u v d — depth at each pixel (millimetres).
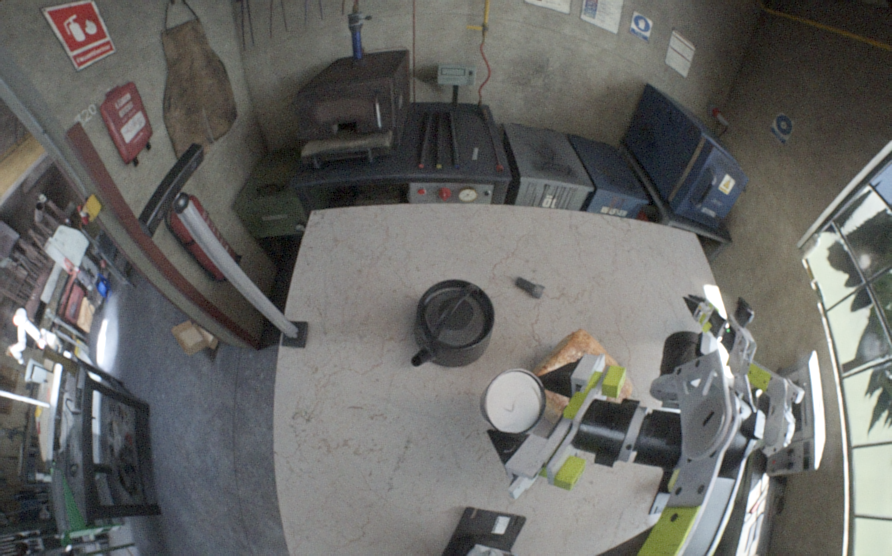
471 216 747
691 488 74
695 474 80
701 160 628
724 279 1085
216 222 955
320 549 335
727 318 1042
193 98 475
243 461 1040
